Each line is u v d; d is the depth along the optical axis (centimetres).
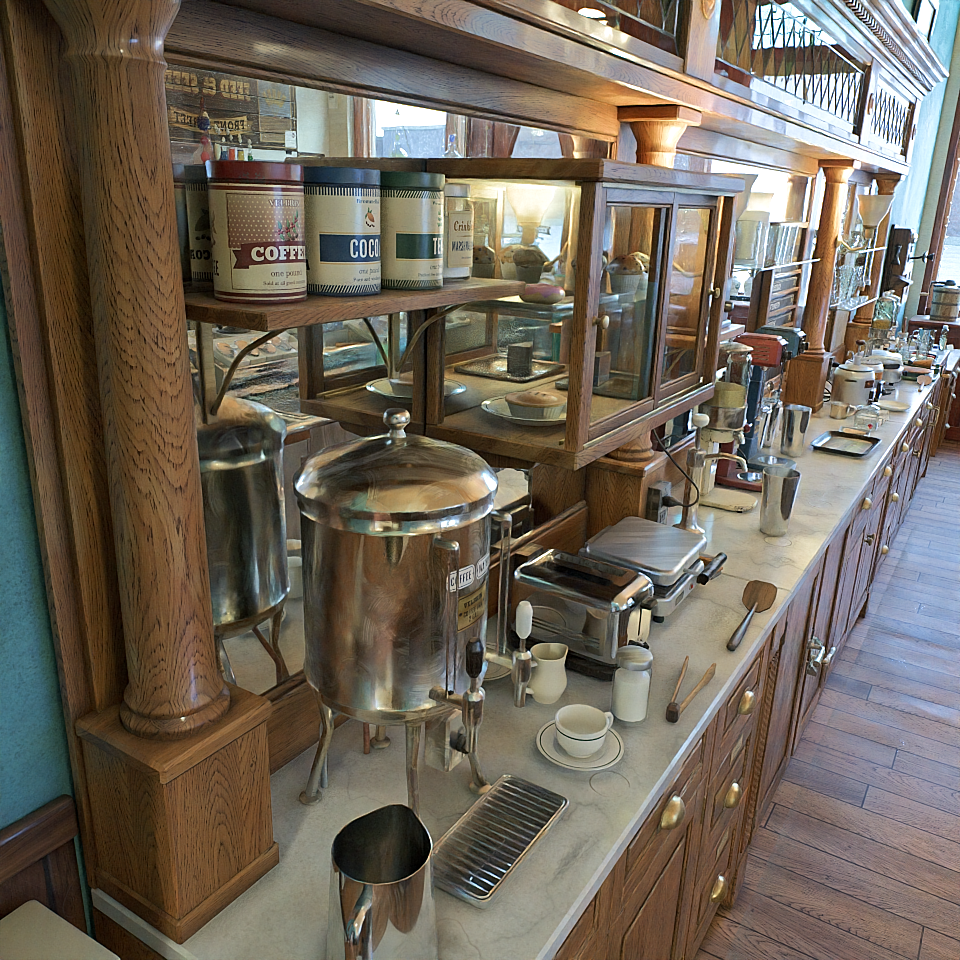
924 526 510.7
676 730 146.6
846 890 234.6
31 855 101.6
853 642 370.1
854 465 303.7
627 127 193.9
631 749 141.0
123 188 80.9
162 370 87.2
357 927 87.5
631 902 139.8
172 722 98.0
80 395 92.2
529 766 135.9
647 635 167.3
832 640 307.6
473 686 106.2
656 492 210.3
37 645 99.3
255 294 94.3
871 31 312.0
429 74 131.2
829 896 232.3
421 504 101.2
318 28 110.8
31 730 100.8
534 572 165.4
